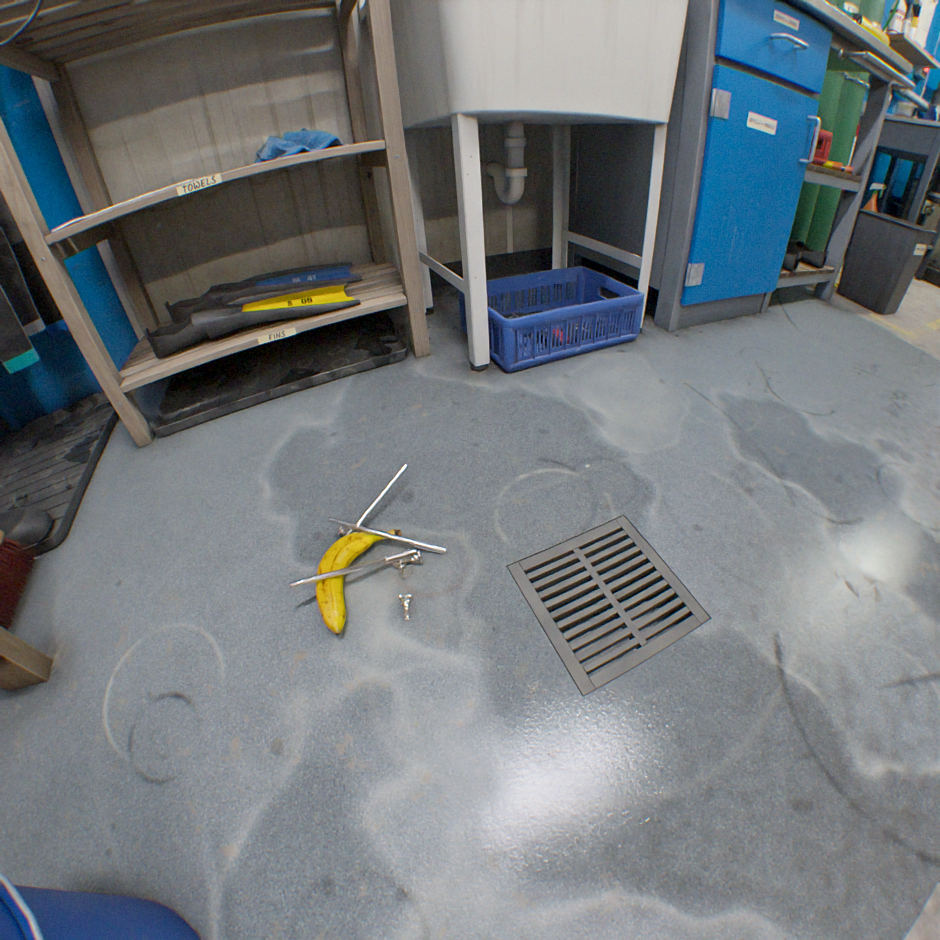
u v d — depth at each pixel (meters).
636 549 0.552
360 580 0.542
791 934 0.202
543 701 0.411
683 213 0.850
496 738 0.384
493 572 0.543
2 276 0.600
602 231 1.150
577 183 1.160
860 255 1.220
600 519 0.596
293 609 0.510
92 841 0.268
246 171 0.598
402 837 0.311
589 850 0.292
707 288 0.985
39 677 0.389
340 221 1.074
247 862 0.282
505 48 0.501
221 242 0.965
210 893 0.254
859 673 0.368
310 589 0.533
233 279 1.043
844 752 0.309
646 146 0.857
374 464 0.717
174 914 0.229
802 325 1.110
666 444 0.710
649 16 0.511
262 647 0.467
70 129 0.591
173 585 0.536
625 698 0.403
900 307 1.333
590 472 0.670
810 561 0.499
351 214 1.074
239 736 0.381
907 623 0.398
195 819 0.307
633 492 0.631
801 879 0.233
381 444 0.756
